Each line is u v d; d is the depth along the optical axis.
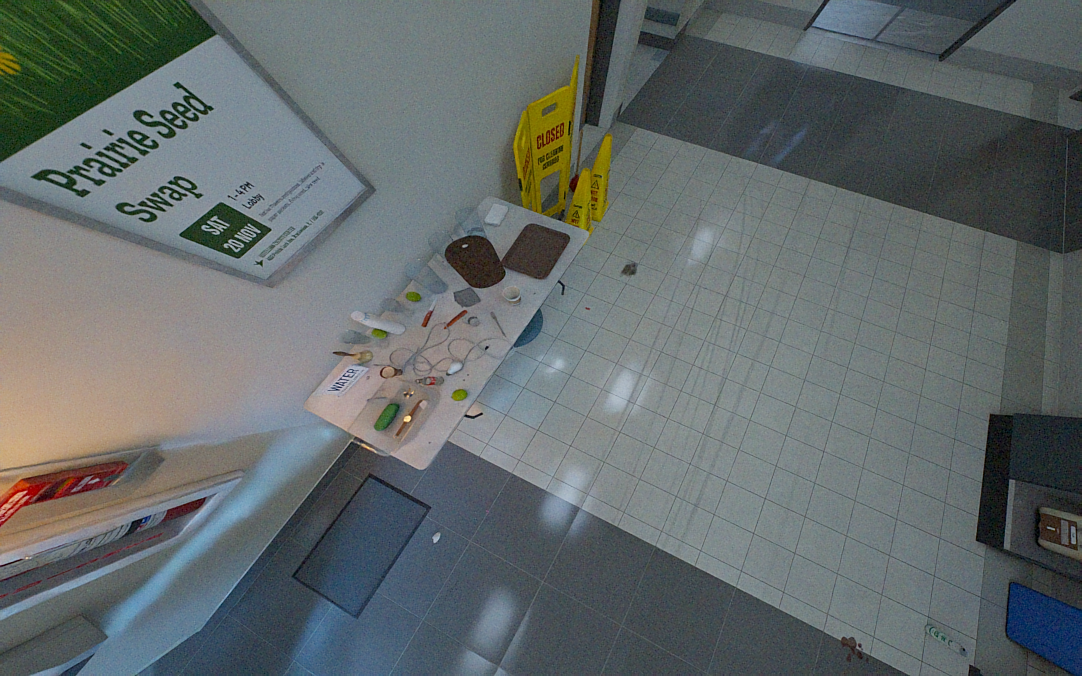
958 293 1.974
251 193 0.600
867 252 2.088
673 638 1.371
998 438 1.623
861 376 1.786
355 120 0.705
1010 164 2.366
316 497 1.541
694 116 2.573
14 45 0.336
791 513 1.541
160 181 0.486
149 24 0.401
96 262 0.478
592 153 2.427
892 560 1.470
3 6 0.320
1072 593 1.372
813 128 2.515
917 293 1.975
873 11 2.749
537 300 1.170
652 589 1.434
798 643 1.363
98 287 0.495
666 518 1.536
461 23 0.808
